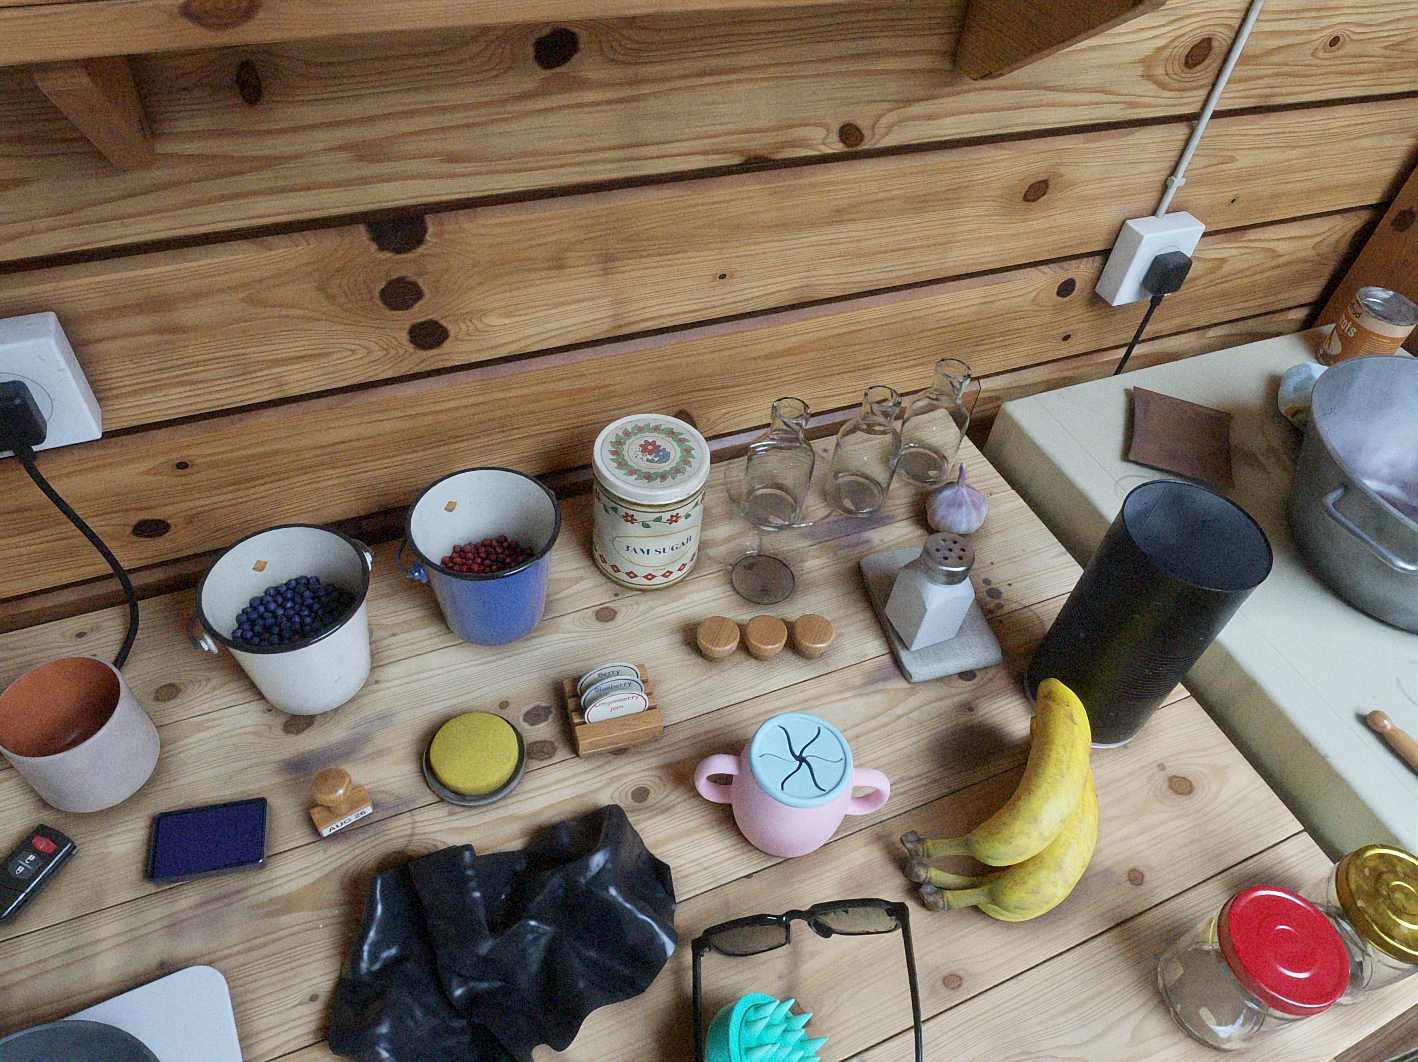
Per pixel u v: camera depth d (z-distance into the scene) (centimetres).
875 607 81.8
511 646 76.0
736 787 64.4
